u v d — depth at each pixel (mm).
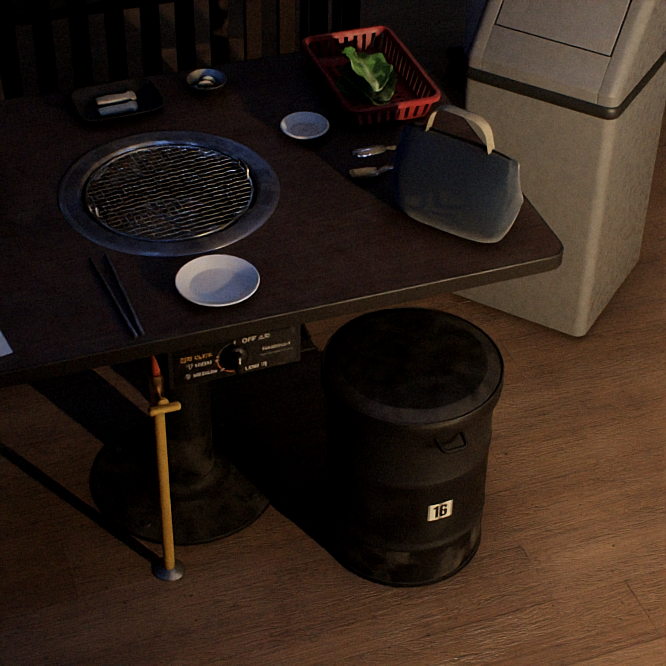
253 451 3408
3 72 4013
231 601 3104
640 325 3780
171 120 3085
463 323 3068
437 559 3109
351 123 3090
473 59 3433
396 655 3011
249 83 3196
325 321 3769
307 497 3324
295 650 3015
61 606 3086
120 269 2721
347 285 2699
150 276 2708
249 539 3230
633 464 3418
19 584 3127
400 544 3065
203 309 2642
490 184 2720
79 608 3083
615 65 3317
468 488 3037
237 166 2968
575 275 3618
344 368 2953
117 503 3283
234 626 3056
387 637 3043
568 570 3183
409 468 2939
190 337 2600
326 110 3124
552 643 3041
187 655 3001
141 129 3059
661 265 3962
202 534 3224
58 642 3018
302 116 3076
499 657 3012
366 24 4867
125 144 3013
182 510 3263
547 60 3370
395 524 3034
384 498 2998
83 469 3374
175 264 2735
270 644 3025
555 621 3082
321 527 3259
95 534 3233
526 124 3457
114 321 2614
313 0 4196
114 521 3251
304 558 3194
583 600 3124
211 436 3276
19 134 3037
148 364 3637
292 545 3220
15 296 2659
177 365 2637
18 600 3095
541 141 3462
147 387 3577
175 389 3130
